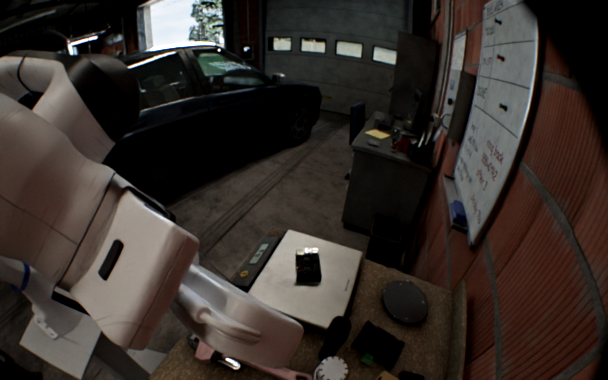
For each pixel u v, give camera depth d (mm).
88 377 1165
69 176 106
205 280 153
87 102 141
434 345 488
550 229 240
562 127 176
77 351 544
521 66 268
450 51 1124
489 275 460
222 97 2140
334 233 2078
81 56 128
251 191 2544
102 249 118
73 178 108
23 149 79
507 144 421
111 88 148
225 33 4629
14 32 2894
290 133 3136
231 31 4735
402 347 474
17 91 154
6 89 137
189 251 112
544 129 245
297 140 3344
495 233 477
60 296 121
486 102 563
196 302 124
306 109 3138
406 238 2032
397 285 594
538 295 244
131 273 103
